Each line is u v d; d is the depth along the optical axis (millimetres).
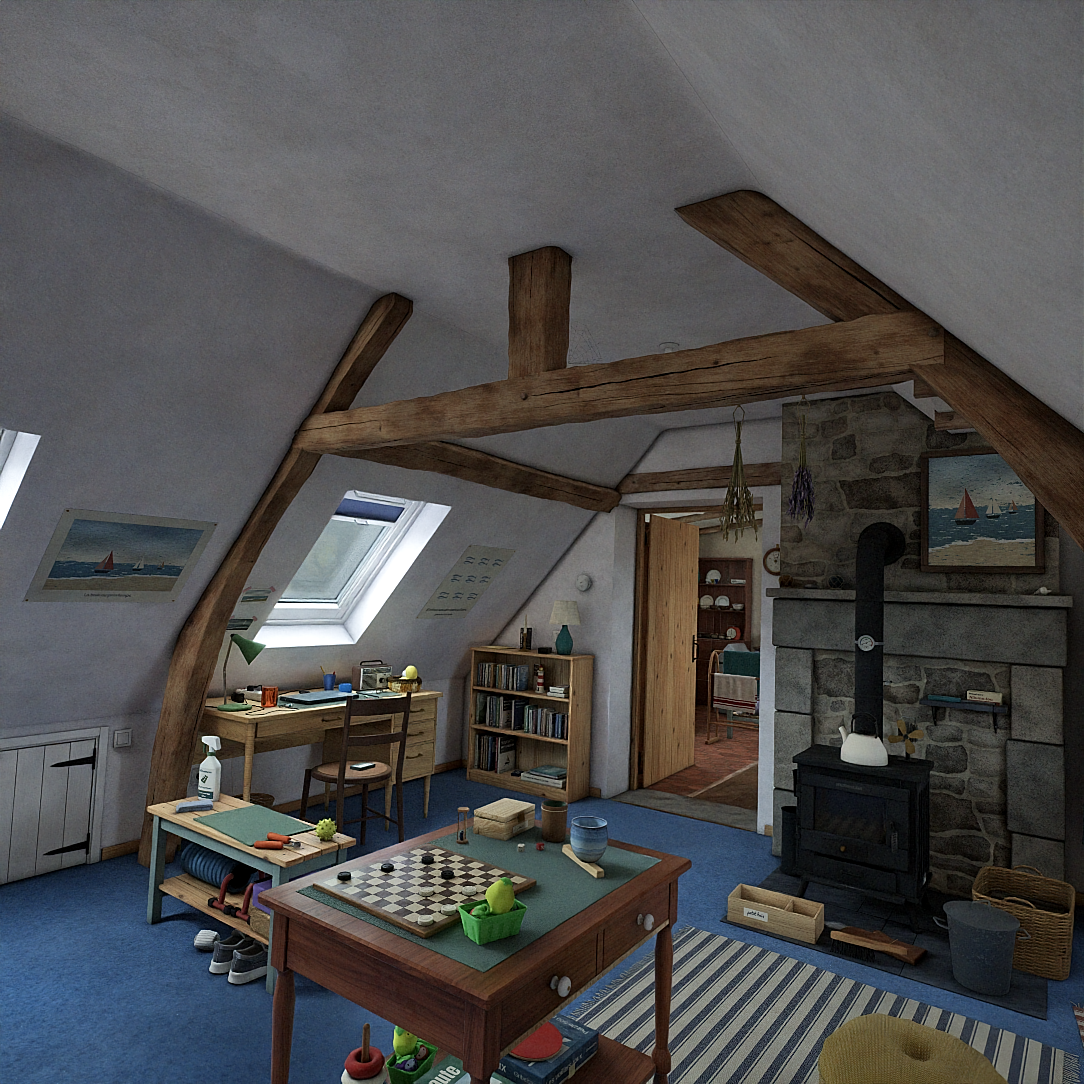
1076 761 3498
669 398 2073
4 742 3218
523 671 5188
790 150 1376
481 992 1171
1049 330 1118
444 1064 1623
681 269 2499
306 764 4527
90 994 2413
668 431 4881
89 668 3284
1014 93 641
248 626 3741
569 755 4816
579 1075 1693
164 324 2415
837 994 2574
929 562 3641
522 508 4530
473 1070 1191
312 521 3488
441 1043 1240
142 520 2900
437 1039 1246
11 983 2460
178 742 3437
